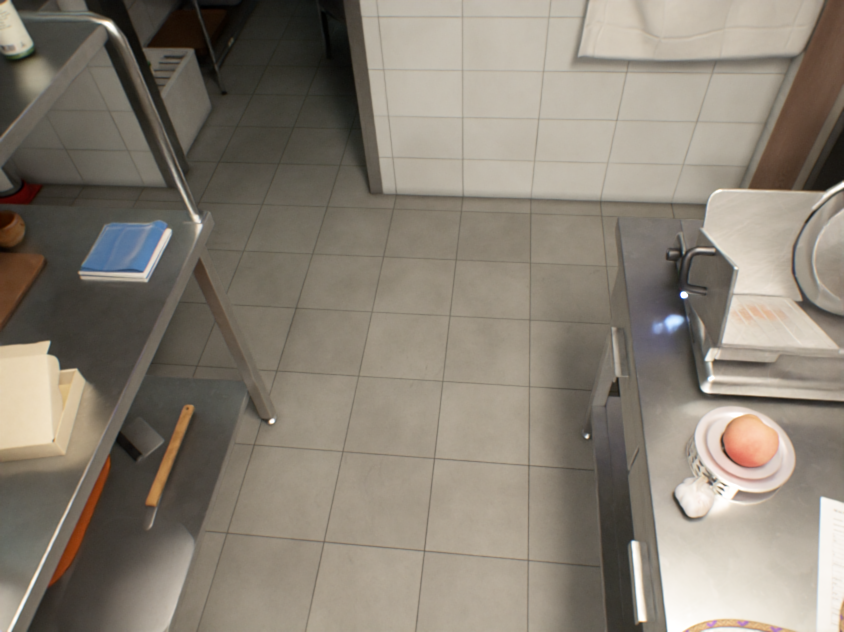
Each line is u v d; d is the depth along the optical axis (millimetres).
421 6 2256
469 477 2026
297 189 2977
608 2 2102
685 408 1137
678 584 950
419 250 2682
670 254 1300
